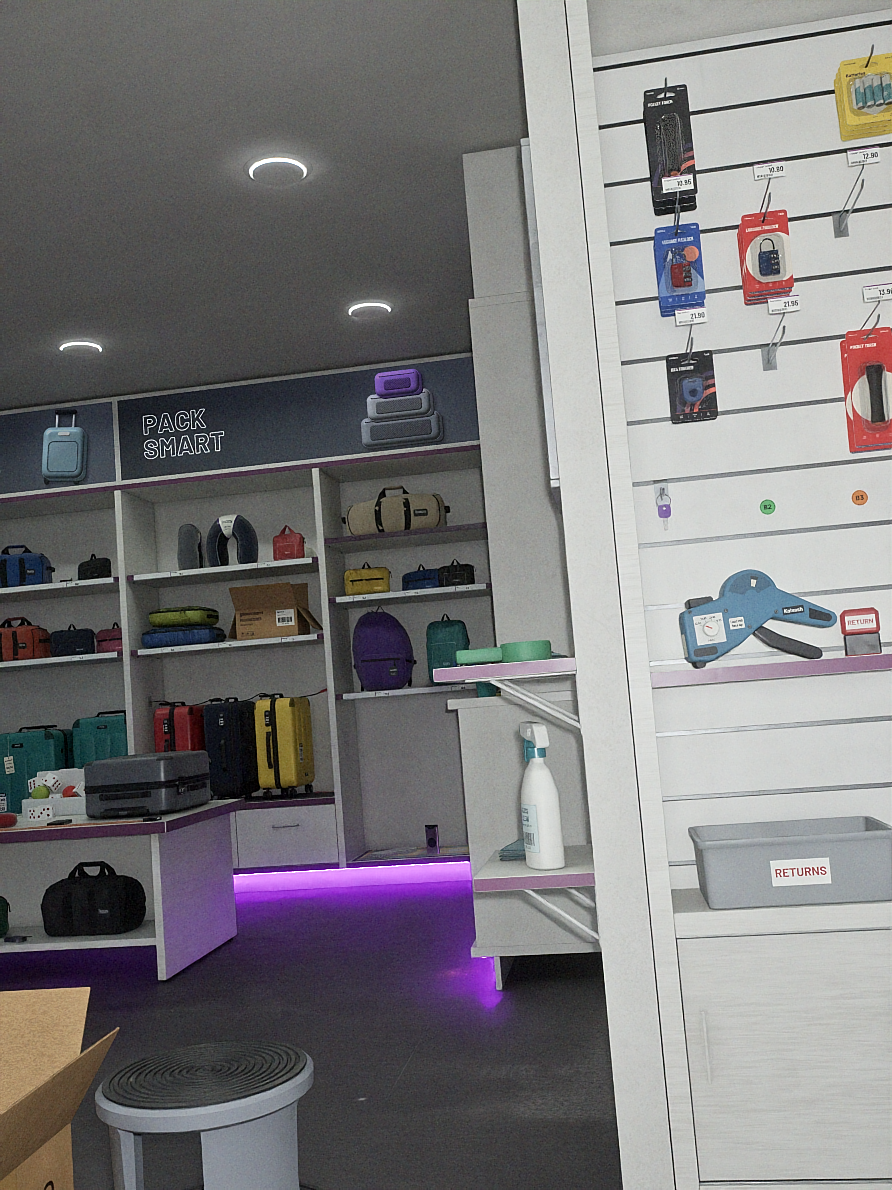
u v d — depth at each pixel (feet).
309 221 13.715
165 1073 4.970
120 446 19.985
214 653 20.868
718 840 5.911
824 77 6.848
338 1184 7.040
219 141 11.656
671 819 6.649
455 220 14.013
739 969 5.857
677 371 6.510
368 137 11.812
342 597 19.138
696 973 5.888
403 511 19.197
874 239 6.726
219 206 13.127
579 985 11.360
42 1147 5.410
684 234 6.654
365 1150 7.548
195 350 18.138
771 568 6.671
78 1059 5.238
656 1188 5.818
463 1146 7.485
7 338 16.924
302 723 19.704
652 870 5.938
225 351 18.303
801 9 6.757
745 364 6.788
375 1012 10.951
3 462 20.314
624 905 5.953
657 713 6.709
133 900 13.469
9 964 14.660
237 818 19.065
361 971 12.711
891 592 6.555
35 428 20.268
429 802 20.031
